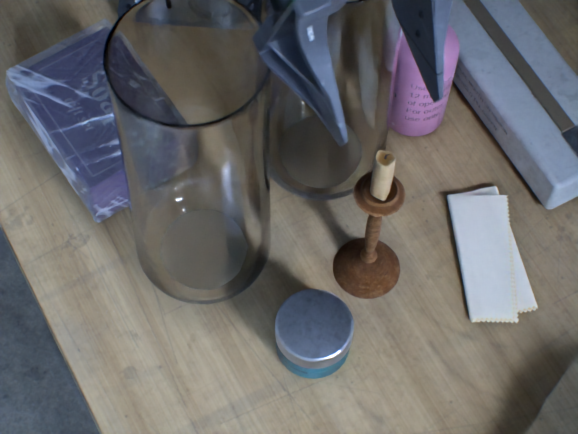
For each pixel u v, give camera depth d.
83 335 1.066
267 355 1.060
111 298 1.083
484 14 1.168
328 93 0.752
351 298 1.087
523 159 1.119
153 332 1.068
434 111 1.130
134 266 1.098
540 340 1.070
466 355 1.063
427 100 1.108
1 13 1.229
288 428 1.029
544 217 1.128
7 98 1.181
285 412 1.036
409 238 1.116
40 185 1.136
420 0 0.768
